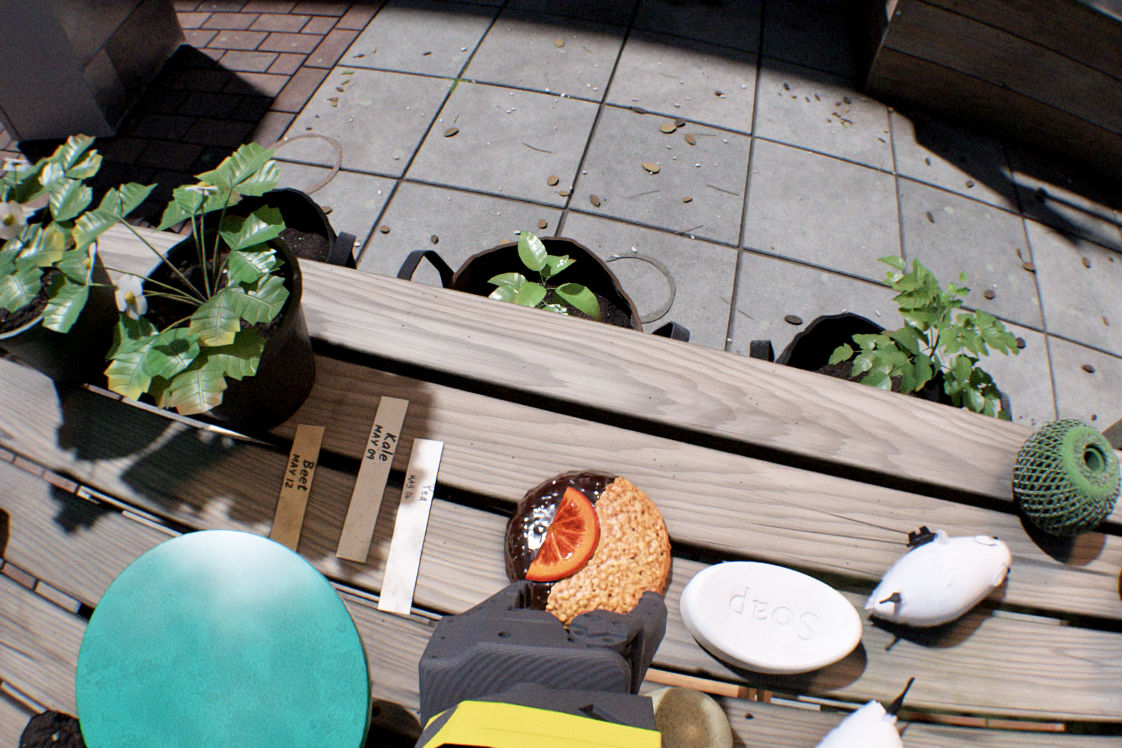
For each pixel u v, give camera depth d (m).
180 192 0.346
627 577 0.341
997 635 0.343
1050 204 1.687
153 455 0.378
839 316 0.933
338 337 0.424
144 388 0.284
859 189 1.640
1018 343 1.426
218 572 0.196
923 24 1.594
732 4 2.058
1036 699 0.322
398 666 0.329
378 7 1.972
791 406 0.413
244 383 0.330
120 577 0.192
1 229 0.280
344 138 1.651
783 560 0.366
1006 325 1.455
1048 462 0.347
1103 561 0.364
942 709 0.323
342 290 0.442
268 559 0.200
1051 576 0.360
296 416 0.396
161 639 0.184
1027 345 1.430
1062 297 1.513
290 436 0.389
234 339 0.301
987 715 0.322
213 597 0.192
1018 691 0.325
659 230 1.539
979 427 0.411
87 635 0.181
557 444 0.395
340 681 0.183
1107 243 1.633
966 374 0.648
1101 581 0.358
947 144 1.771
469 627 0.214
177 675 0.179
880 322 1.437
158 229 0.336
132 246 0.457
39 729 0.250
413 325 0.431
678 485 0.386
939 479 0.392
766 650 0.315
